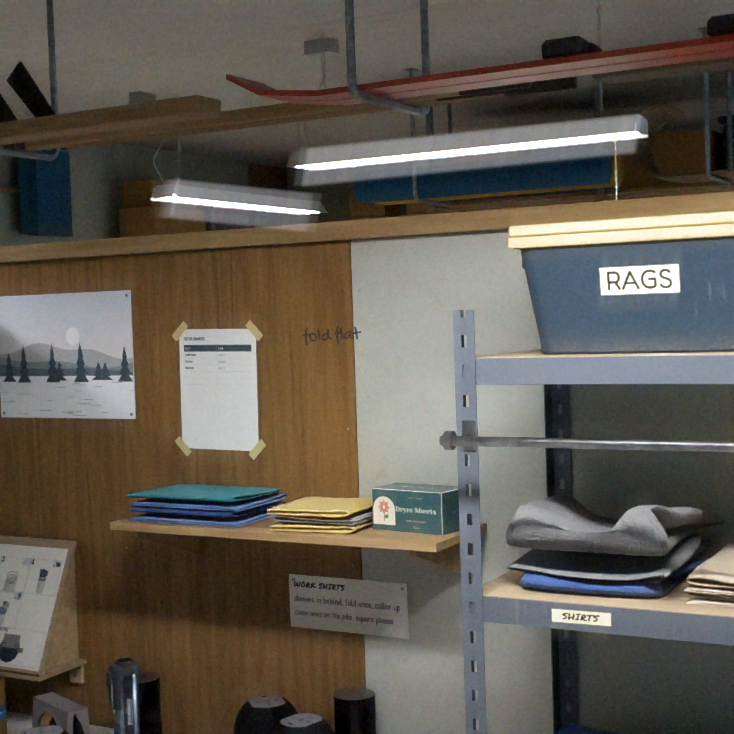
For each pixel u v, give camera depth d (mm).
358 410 2746
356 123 6334
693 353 1981
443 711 2686
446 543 2441
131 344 3036
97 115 2892
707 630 1947
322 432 2793
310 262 2784
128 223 6514
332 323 2766
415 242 2657
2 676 3031
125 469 3070
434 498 2484
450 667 2672
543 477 2547
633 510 2069
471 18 4136
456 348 2123
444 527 2482
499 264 2568
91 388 3104
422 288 2655
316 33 4278
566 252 2085
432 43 4502
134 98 5252
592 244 2061
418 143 4050
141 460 3045
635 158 4627
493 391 2589
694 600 2021
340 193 7977
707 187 5332
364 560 2759
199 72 4886
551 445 1960
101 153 6600
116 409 3069
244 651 2928
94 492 3122
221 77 5002
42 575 3137
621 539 2049
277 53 4582
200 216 6768
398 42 4466
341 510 2530
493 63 4907
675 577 2176
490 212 2544
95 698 3157
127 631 3095
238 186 7687
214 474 2942
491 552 2611
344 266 2743
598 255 2060
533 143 3932
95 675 3153
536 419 2547
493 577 2612
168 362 2989
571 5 4005
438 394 2650
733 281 1964
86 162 6498
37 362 3185
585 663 2525
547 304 2118
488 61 4864
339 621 2796
